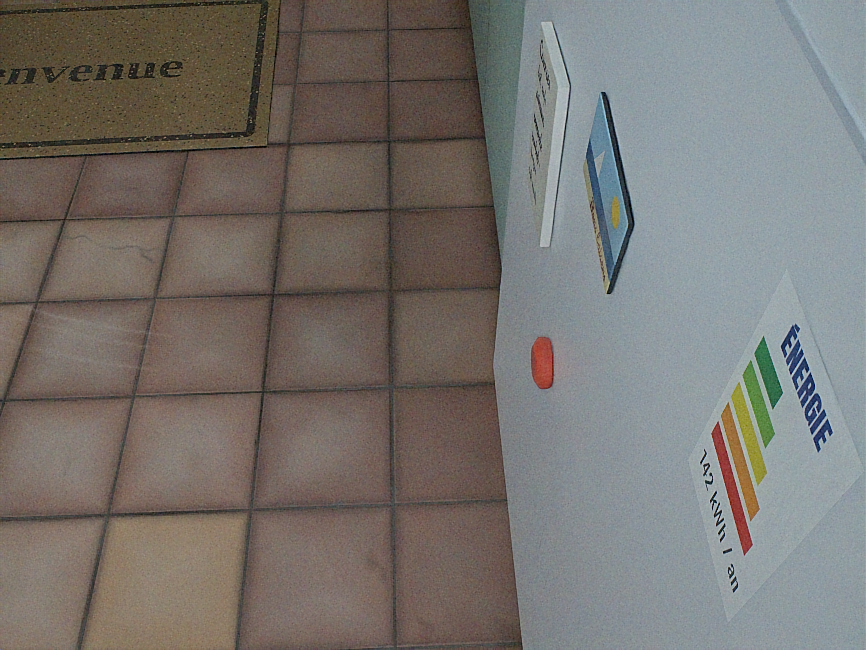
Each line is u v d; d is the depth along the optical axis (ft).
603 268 1.271
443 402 3.376
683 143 0.918
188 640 2.782
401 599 2.870
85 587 2.895
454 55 4.897
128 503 3.096
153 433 3.285
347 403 3.373
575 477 1.618
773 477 0.710
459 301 3.711
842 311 0.589
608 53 1.242
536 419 2.122
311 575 2.923
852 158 0.568
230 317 3.654
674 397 0.981
